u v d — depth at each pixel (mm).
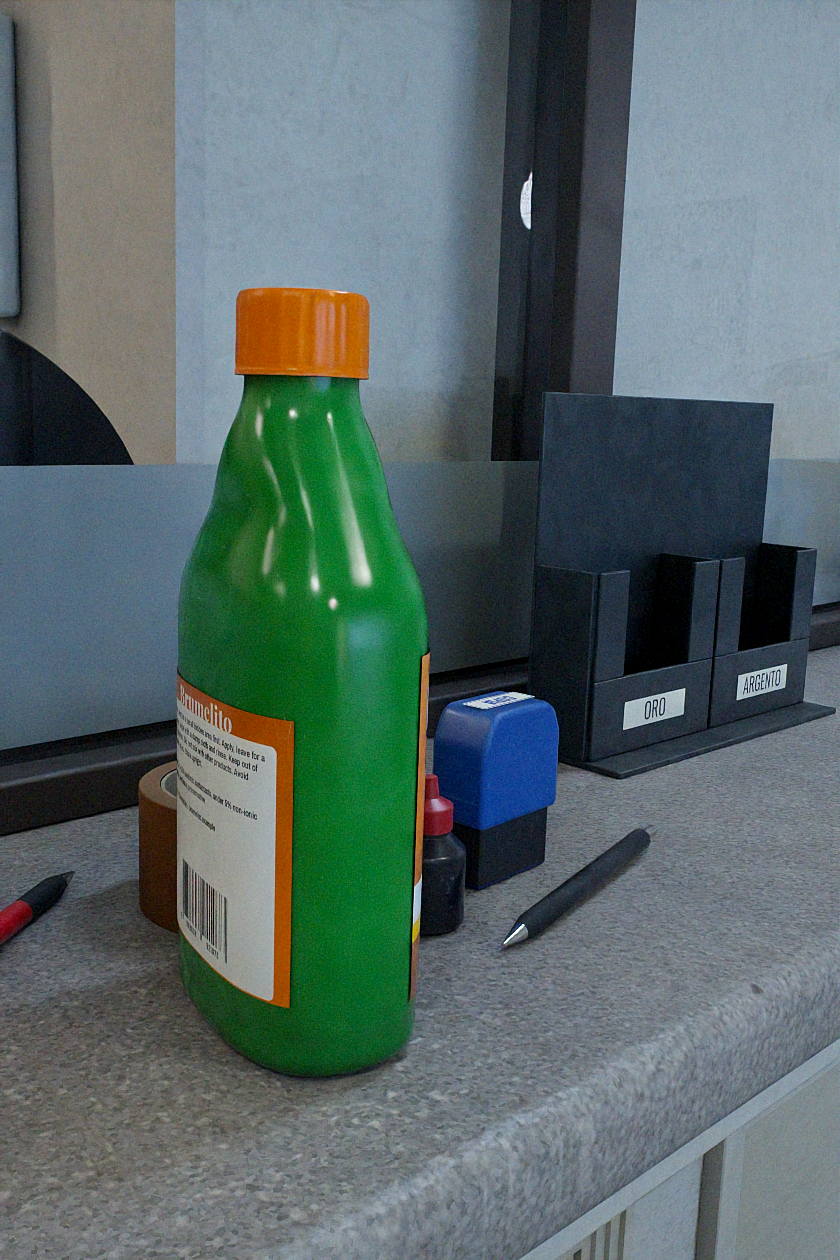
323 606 328
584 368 779
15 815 543
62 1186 304
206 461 707
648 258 965
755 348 1093
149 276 692
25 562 584
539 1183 337
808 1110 1020
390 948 353
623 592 671
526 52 771
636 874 523
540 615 685
